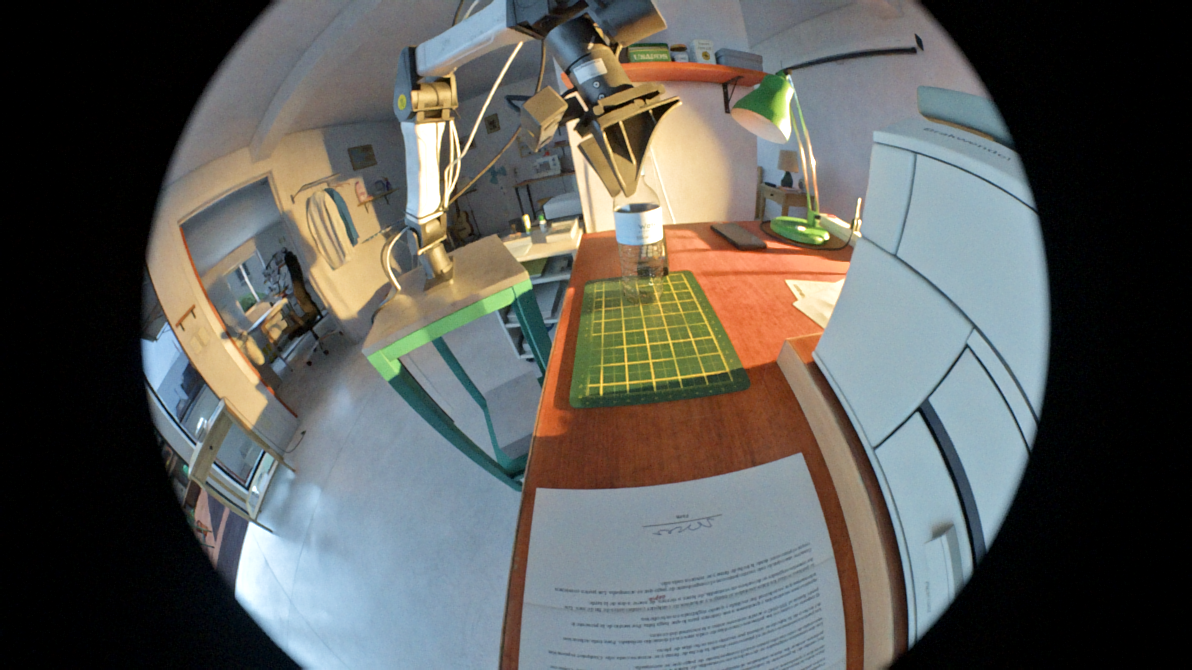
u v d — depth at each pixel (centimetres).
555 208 125.6
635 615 8.2
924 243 5.1
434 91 23.0
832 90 86.1
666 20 47.3
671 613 7.9
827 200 148.9
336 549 42.8
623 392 22.7
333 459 84.6
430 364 145.8
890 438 7.4
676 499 14.3
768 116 28.8
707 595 8.3
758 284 33.2
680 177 89.6
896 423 7.2
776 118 28.5
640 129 20.3
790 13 57.7
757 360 22.6
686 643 5.9
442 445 96.5
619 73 17.1
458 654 23.3
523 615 8.4
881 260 8.6
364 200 180.2
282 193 86.4
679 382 22.4
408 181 33.5
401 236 260.3
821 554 7.4
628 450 18.3
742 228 50.1
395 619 27.4
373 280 216.8
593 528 13.6
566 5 11.6
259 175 56.2
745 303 30.2
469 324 176.8
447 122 276.5
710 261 40.8
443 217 42.8
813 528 9.2
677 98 17.8
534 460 18.6
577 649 6.4
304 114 67.2
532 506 15.3
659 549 11.7
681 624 7.1
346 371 154.4
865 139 81.4
